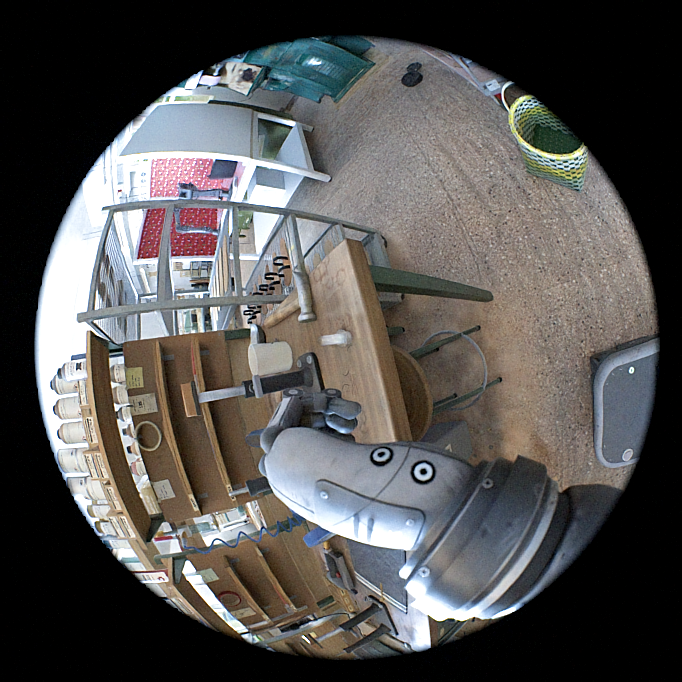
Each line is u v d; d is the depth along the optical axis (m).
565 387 0.677
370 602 0.442
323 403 0.132
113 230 0.522
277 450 0.085
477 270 0.952
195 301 0.603
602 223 0.422
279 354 0.558
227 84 0.985
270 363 0.543
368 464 0.071
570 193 0.500
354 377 0.393
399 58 0.792
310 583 0.695
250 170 1.349
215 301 0.642
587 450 0.563
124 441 4.161
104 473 0.322
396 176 1.201
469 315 1.023
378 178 1.314
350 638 0.621
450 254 1.049
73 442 0.381
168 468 0.541
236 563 0.546
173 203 0.585
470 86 0.593
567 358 0.667
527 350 0.813
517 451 0.854
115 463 0.368
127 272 0.809
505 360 0.901
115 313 0.440
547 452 0.729
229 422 0.709
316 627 0.556
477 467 0.060
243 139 1.219
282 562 0.643
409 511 0.059
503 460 0.059
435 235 1.093
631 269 0.359
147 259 1.803
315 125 1.788
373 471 0.068
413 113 0.959
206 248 2.289
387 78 0.972
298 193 2.171
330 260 0.408
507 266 0.833
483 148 0.742
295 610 0.508
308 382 0.483
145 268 4.994
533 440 0.791
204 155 1.038
